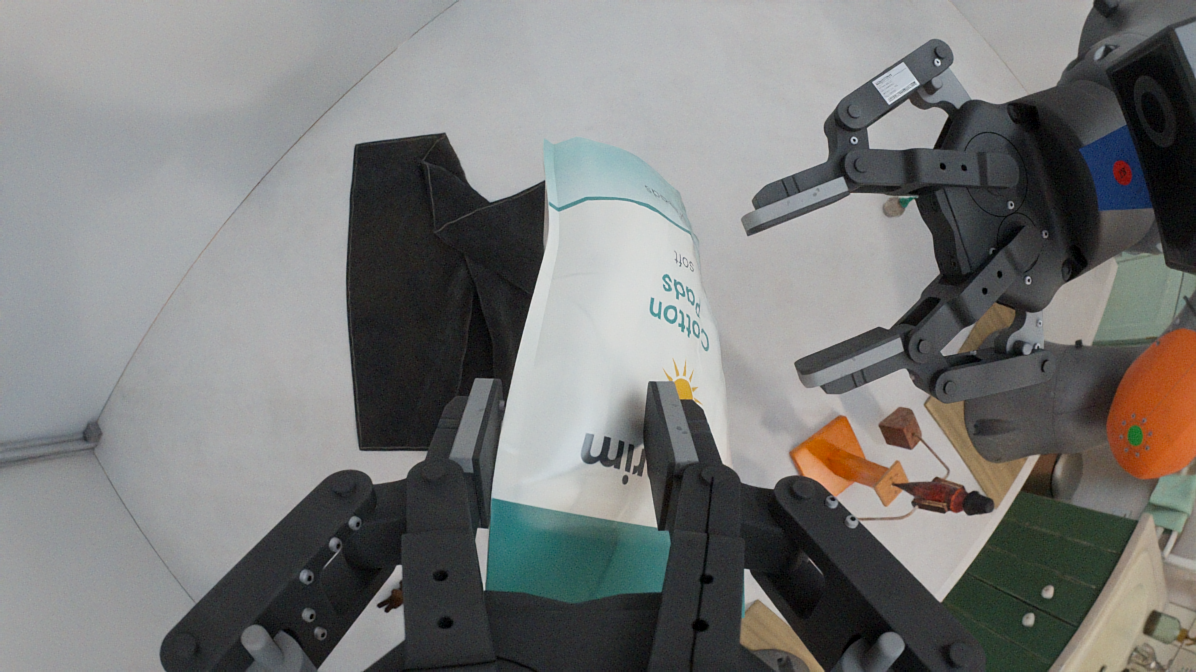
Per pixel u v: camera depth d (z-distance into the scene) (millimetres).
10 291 327
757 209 162
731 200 702
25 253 328
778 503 93
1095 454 1259
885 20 745
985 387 146
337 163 682
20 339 375
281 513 642
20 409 419
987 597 953
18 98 222
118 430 632
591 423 138
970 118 139
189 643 51
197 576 623
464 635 60
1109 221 109
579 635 67
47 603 335
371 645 633
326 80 630
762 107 715
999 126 136
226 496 638
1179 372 276
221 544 631
